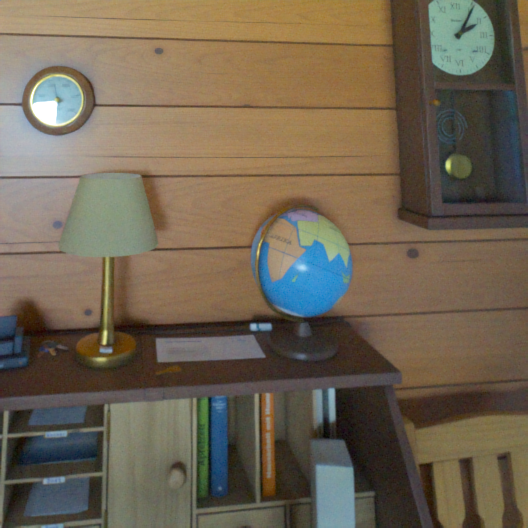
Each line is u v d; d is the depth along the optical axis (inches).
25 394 34.32
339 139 51.60
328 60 52.76
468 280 51.23
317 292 39.08
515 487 43.16
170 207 48.17
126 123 48.80
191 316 46.92
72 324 45.37
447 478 42.26
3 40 48.36
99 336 40.17
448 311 50.57
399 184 51.77
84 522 35.95
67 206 46.86
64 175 47.25
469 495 47.98
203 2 51.80
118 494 36.46
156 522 36.52
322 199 50.39
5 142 46.96
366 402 40.74
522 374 50.52
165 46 50.52
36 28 48.98
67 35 49.38
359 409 41.86
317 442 37.27
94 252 37.77
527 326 51.36
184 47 50.78
